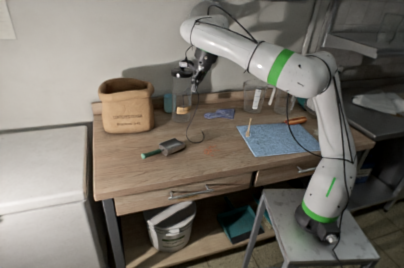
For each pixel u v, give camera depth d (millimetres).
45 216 1012
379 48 1396
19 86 1274
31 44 1196
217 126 1430
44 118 1399
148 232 1647
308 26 1633
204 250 1567
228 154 1218
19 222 986
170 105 1482
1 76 1224
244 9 1441
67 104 1400
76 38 1245
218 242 1620
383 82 2123
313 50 1747
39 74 1275
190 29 918
